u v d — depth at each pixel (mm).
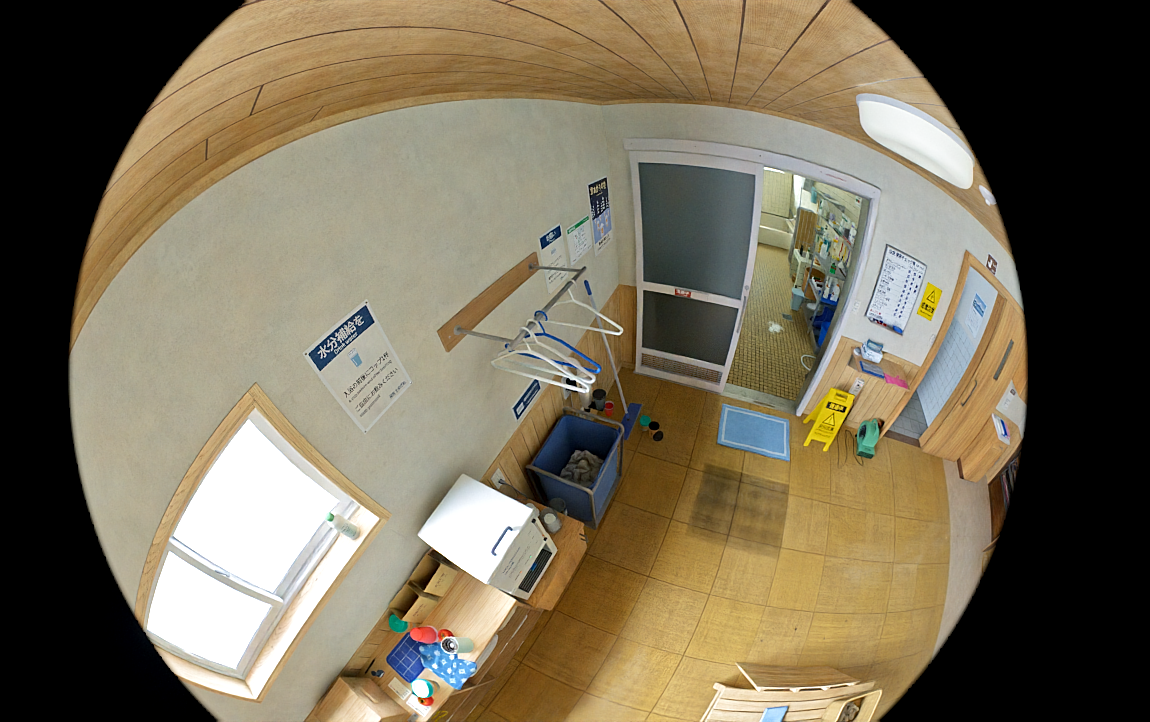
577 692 1113
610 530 1930
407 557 1009
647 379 2893
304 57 126
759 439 2153
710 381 2569
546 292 1497
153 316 198
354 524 821
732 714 570
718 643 1158
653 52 424
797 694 478
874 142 551
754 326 3189
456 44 295
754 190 1375
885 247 982
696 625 1300
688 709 854
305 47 107
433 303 915
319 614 614
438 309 940
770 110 954
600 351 2412
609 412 2617
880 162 662
